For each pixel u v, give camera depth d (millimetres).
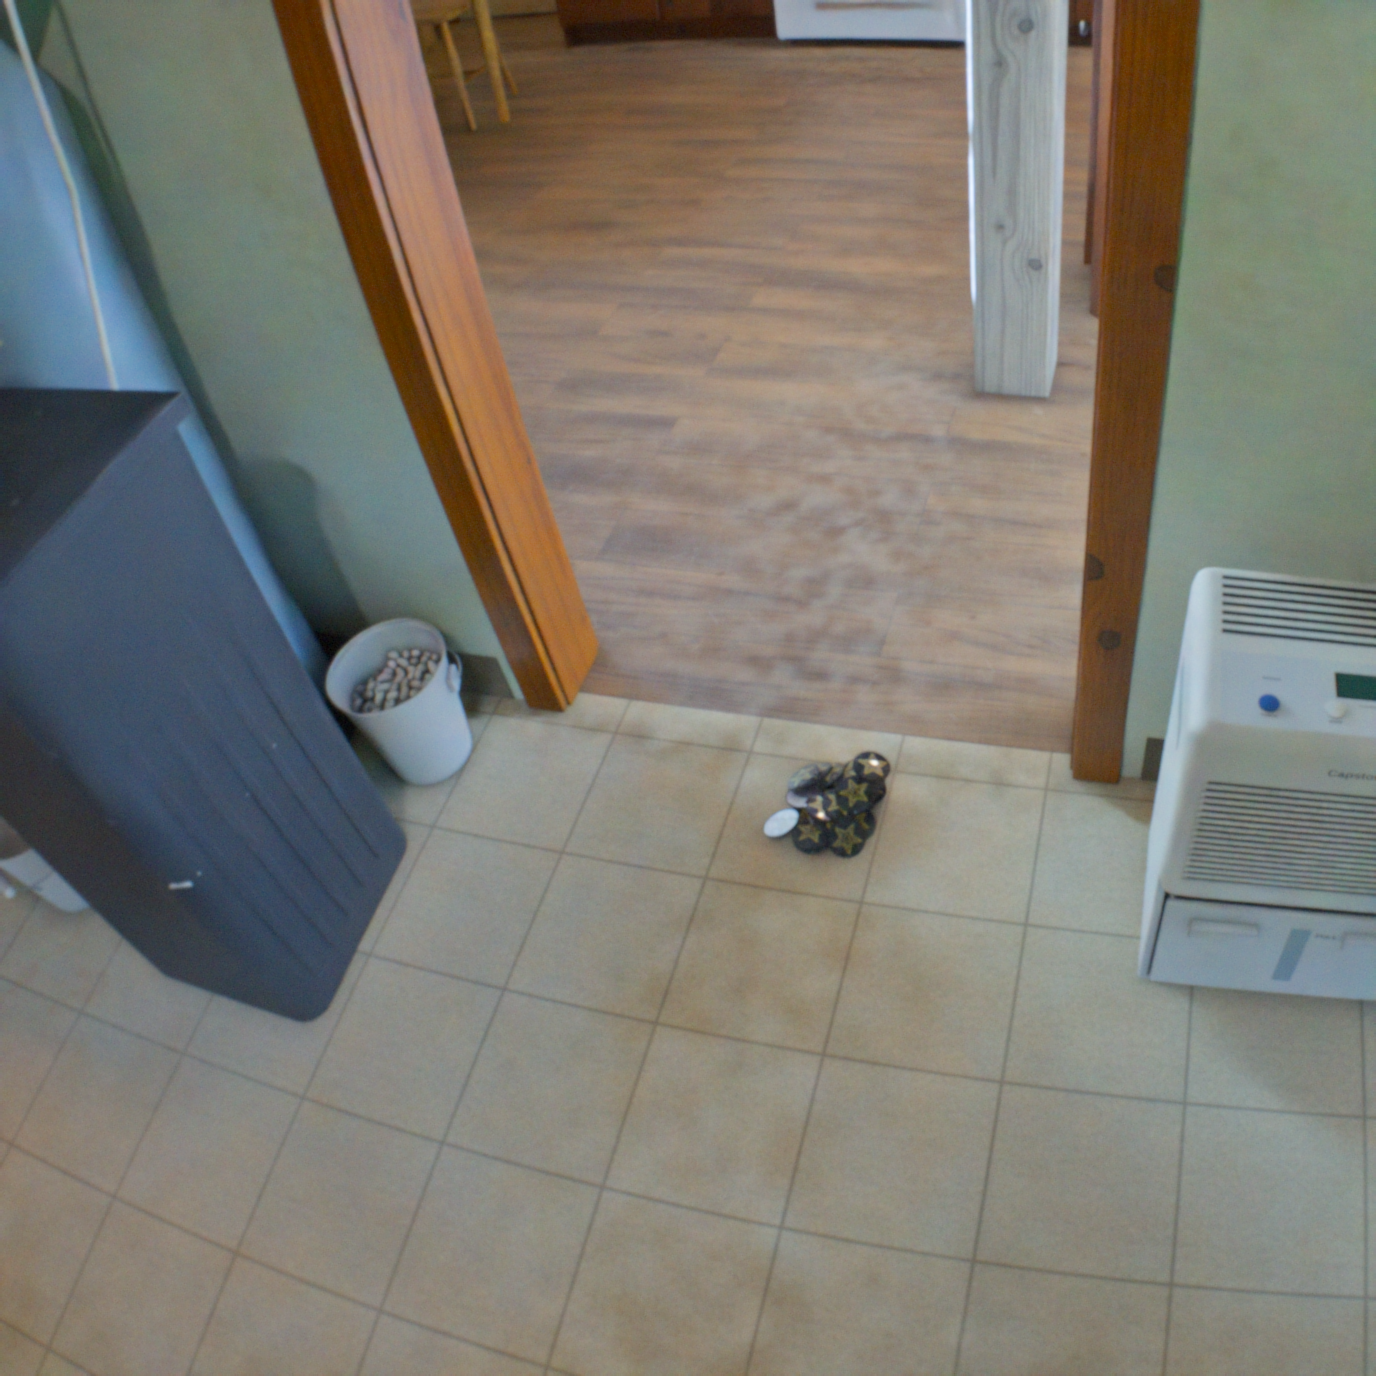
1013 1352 1102
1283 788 1070
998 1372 1086
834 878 1550
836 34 4069
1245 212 1044
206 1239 1114
